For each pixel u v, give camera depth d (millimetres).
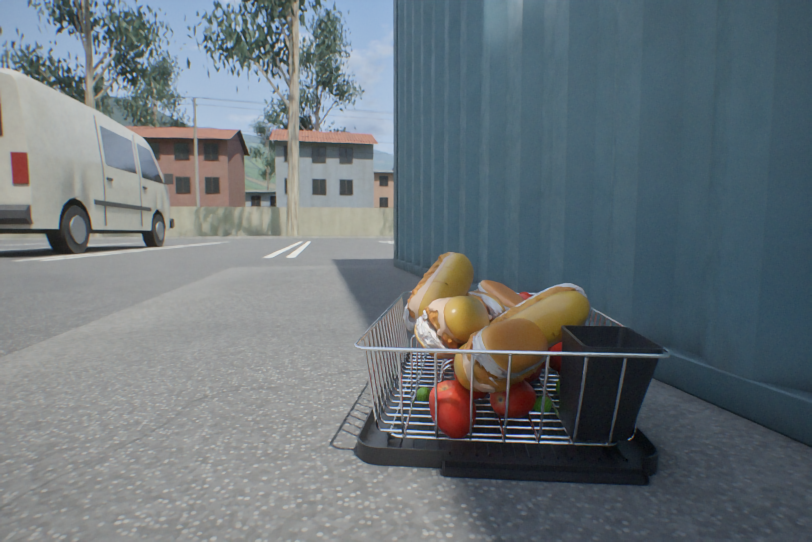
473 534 409
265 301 1820
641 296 893
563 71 1142
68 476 501
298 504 454
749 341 654
